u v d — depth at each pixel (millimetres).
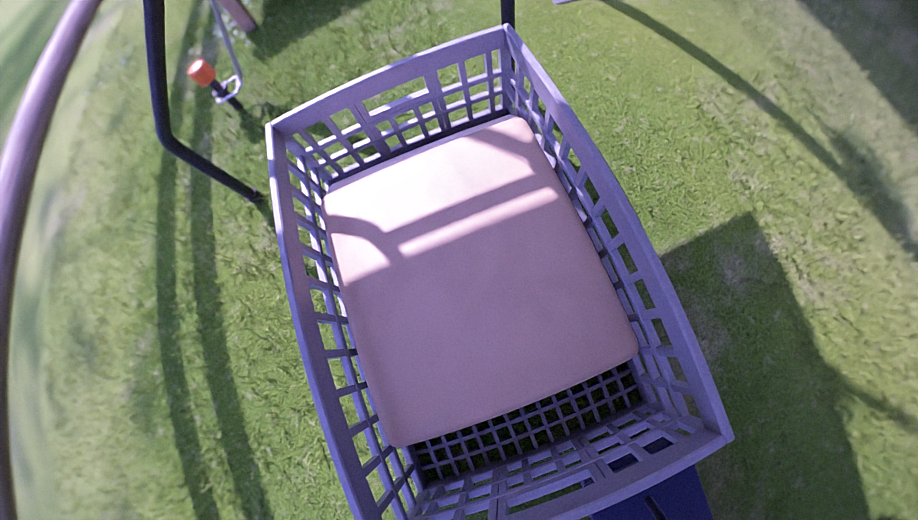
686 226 521
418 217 436
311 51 774
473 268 407
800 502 355
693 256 508
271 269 602
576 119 361
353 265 429
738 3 665
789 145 536
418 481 435
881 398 370
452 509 339
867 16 614
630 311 419
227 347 569
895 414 349
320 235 490
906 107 514
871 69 559
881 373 381
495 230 417
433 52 420
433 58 430
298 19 836
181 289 613
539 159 440
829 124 535
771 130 551
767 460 391
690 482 342
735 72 601
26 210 389
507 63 489
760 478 385
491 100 563
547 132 456
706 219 522
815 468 365
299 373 538
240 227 642
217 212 664
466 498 366
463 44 423
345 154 552
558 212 415
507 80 528
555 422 457
